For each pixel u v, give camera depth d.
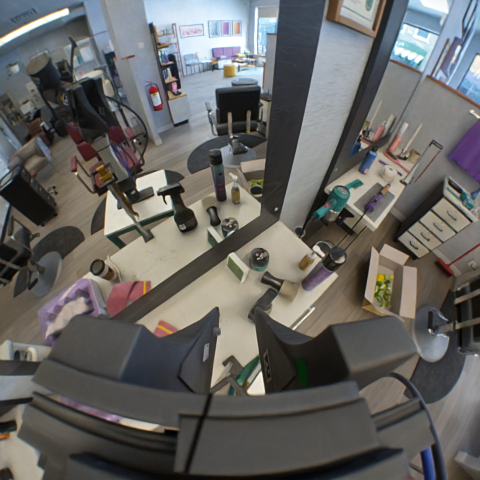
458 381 0.902
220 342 0.524
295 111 0.355
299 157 0.566
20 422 0.256
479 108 0.644
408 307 1.171
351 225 1.662
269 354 0.082
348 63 0.353
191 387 0.056
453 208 0.995
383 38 0.298
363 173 0.948
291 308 0.580
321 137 0.561
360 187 0.893
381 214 0.798
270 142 0.384
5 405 0.239
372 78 0.425
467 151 0.869
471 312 0.720
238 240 0.639
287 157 0.471
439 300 1.349
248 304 0.588
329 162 0.764
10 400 0.272
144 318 0.550
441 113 0.931
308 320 1.339
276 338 0.073
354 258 1.616
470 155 0.861
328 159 0.733
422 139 1.204
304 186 0.766
